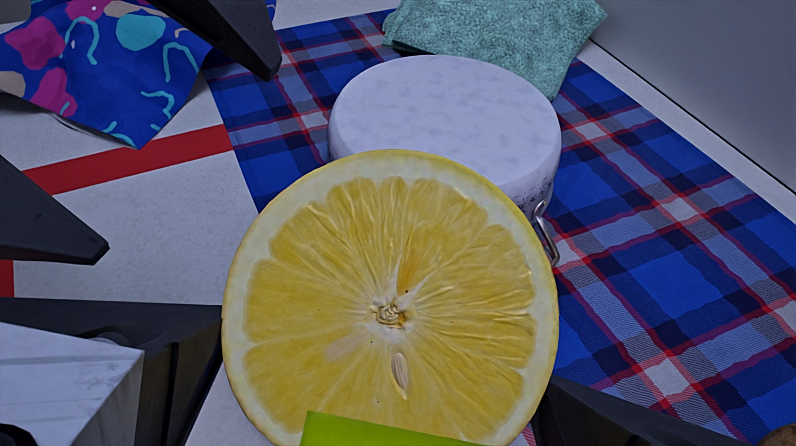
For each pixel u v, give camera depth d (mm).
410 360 111
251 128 513
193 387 100
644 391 351
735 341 378
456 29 570
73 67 506
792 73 455
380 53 608
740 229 448
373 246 113
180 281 397
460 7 572
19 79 497
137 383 68
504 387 109
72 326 79
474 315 111
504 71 471
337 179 115
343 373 111
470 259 112
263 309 113
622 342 375
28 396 57
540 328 110
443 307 111
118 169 472
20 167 470
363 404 110
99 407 58
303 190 115
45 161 476
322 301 112
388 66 470
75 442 53
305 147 498
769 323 389
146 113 506
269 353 112
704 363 366
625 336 378
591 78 589
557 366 361
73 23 511
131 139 490
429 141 405
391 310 112
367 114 425
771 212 463
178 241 422
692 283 410
